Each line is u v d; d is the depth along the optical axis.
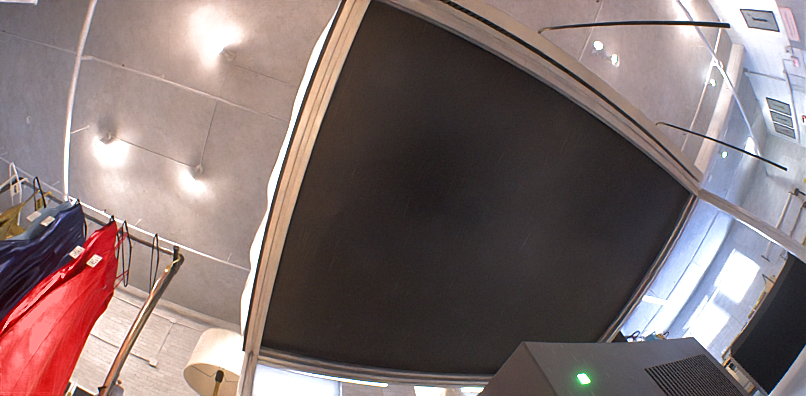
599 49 3.923
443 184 0.640
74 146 3.013
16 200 2.892
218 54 3.153
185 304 4.284
